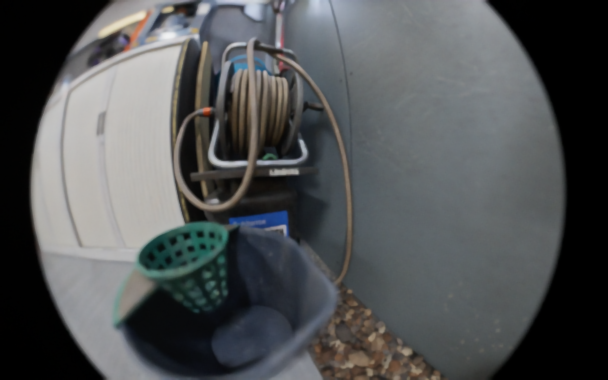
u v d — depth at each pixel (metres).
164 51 0.217
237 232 0.275
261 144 0.351
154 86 0.259
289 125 0.370
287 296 0.246
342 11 0.172
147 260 0.107
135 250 0.317
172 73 0.279
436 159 0.134
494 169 0.056
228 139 0.348
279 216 0.385
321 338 0.199
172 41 0.207
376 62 0.176
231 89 0.254
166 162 0.365
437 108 0.112
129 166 0.284
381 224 0.248
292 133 0.353
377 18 0.115
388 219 0.231
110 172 0.234
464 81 0.058
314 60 0.373
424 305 0.132
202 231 0.232
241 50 0.685
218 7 0.413
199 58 0.305
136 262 0.080
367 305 0.271
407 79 0.138
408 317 0.154
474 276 0.068
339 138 0.315
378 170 0.245
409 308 0.159
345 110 0.302
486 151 0.062
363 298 0.288
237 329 0.214
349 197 0.321
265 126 0.313
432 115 0.123
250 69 0.214
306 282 0.165
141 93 0.237
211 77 0.478
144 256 0.104
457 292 0.085
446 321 0.082
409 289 0.171
